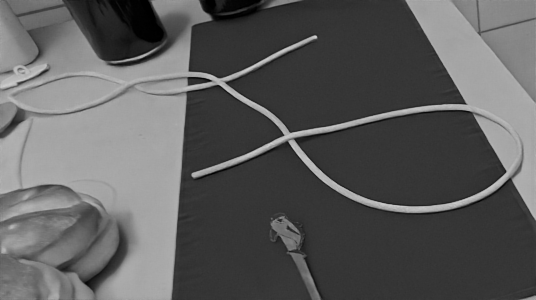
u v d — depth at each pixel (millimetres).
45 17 638
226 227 343
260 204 354
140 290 319
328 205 347
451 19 508
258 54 495
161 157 407
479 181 347
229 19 552
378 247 317
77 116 461
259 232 336
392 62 459
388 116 402
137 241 348
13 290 266
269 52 495
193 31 542
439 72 441
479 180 347
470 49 466
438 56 458
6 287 265
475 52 462
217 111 437
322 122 410
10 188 399
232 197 362
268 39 513
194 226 347
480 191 340
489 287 289
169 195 376
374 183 356
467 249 309
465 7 780
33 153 430
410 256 310
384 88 433
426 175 356
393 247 316
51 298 278
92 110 465
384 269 305
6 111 465
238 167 384
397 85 434
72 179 400
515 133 374
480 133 380
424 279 297
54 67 528
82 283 306
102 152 420
